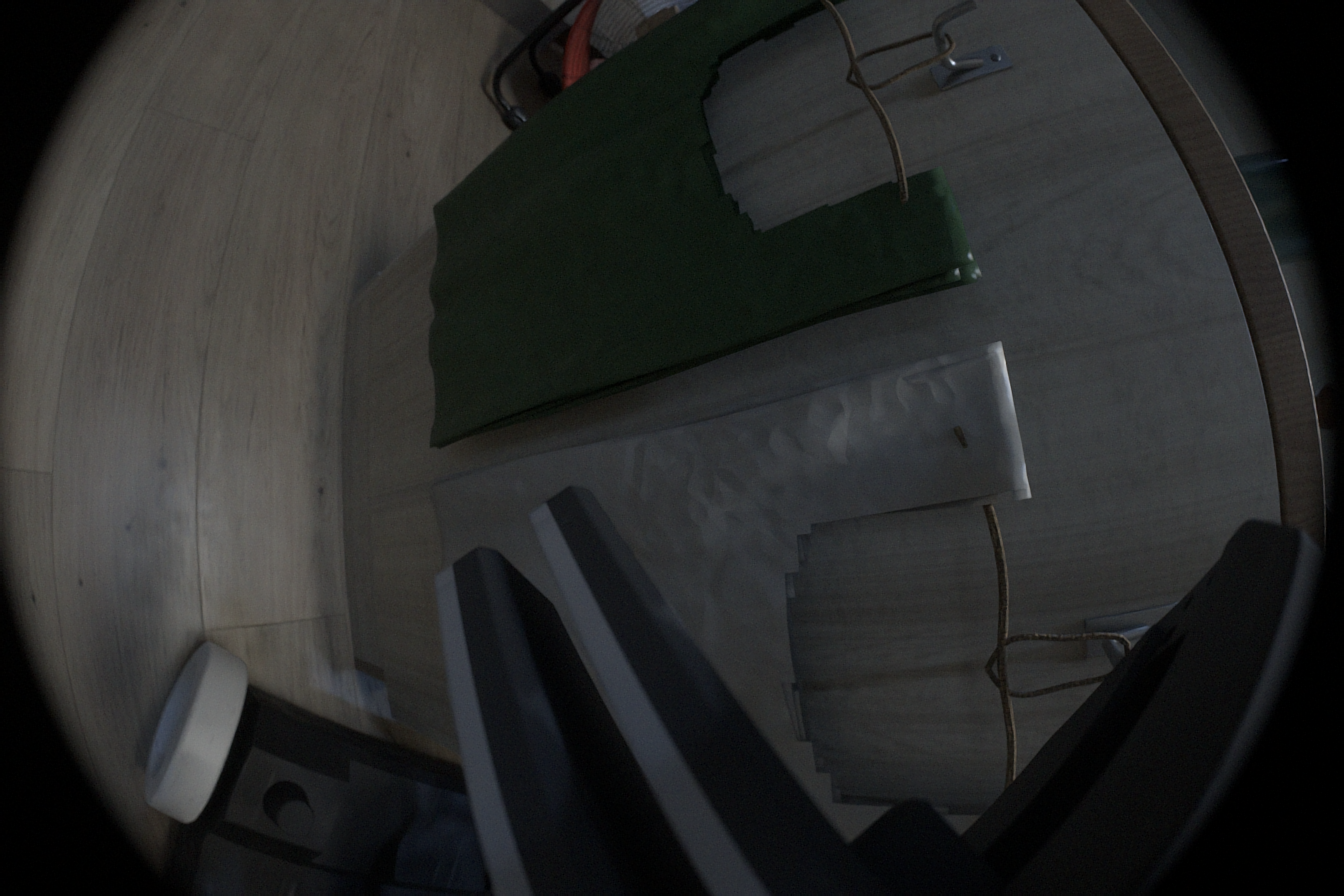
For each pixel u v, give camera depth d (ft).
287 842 0.926
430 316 1.587
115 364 1.226
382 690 1.915
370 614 1.734
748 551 0.731
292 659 1.626
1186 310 0.456
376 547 1.717
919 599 0.657
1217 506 0.416
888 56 0.731
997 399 0.550
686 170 0.849
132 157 1.243
